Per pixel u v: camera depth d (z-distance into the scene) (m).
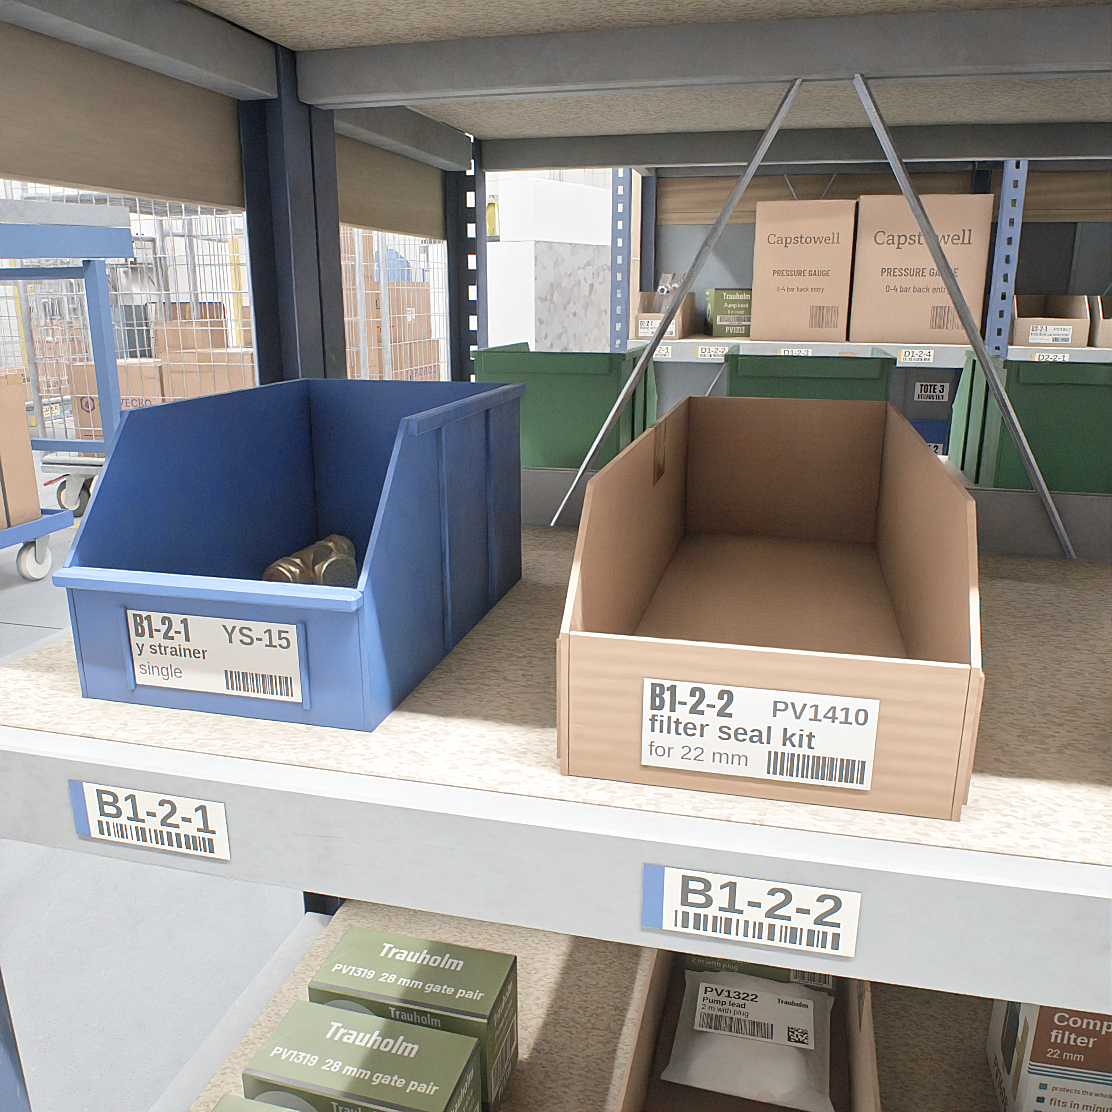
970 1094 0.680
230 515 0.552
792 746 0.348
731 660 0.345
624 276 2.181
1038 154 1.004
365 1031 0.618
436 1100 0.564
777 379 0.887
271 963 0.836
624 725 0.362
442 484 0.472
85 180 0.573
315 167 0.761
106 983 0.960
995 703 0.440
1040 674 0.473
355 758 0.388
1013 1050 0.644
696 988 0.736
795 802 0.354
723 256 2.553
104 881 1.130
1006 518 0.694
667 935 0.342
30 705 0.436
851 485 0.704
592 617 0.402
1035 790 0.362
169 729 0.413
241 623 0.411
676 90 0.693
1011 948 0.311
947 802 0.339
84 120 0.568
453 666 0.484
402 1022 0.626
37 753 0.393
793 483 0.714
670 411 0.620
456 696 0.448
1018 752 0.392
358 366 3.539
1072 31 0.594
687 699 0.353
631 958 0.827
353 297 3.472
